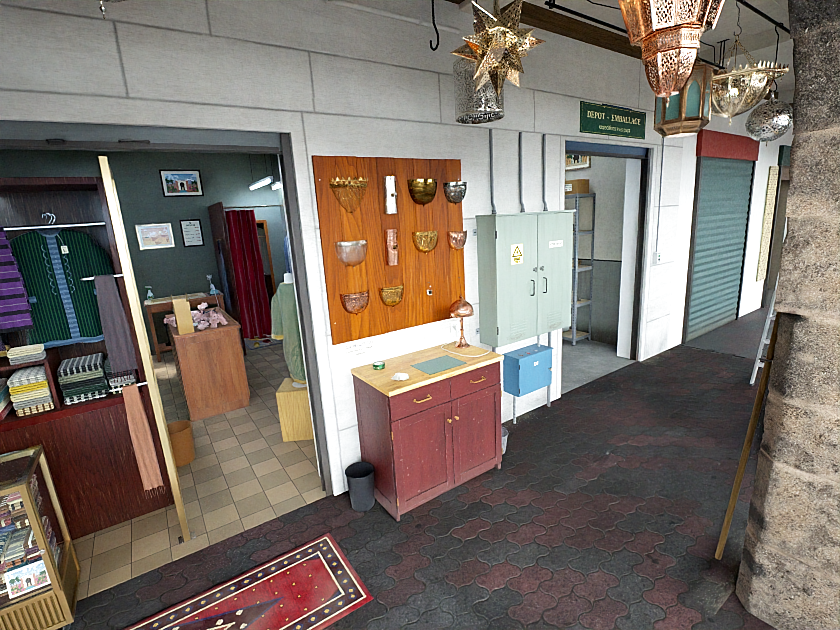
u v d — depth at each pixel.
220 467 3.239
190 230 6.407
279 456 3.350
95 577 2.232
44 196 2.497
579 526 2.409
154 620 1.951
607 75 3.739
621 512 2.498
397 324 2.857
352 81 2.435
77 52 1.739
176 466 3.270
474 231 3.138
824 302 1.434
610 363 4.904
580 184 5.243
